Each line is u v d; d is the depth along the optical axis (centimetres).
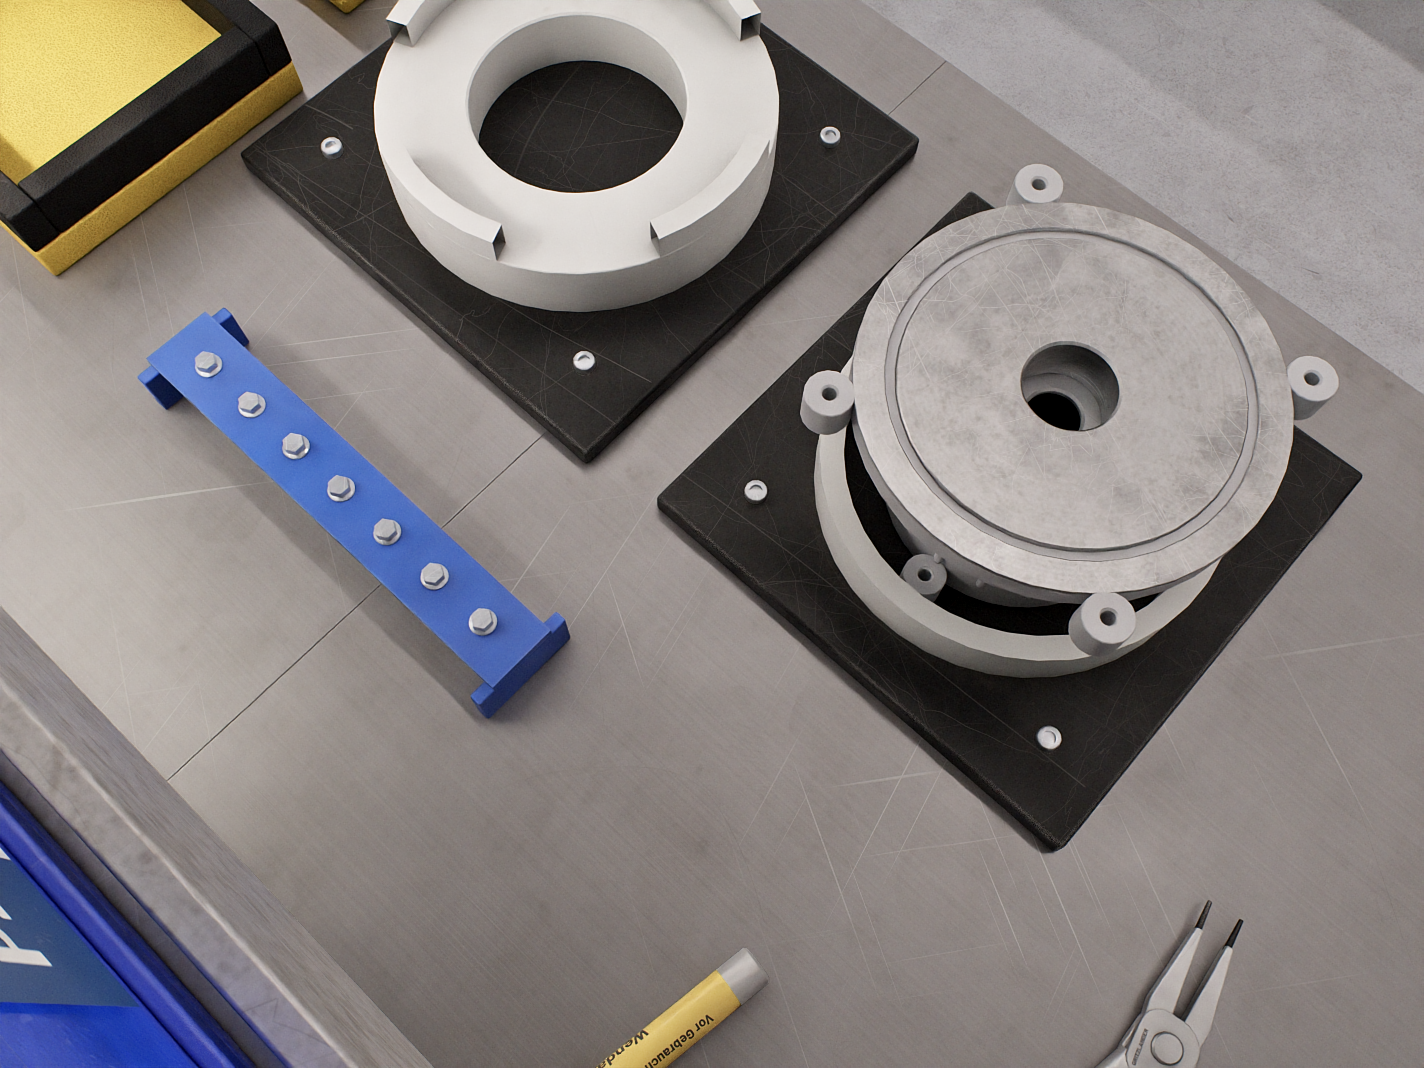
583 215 55.9
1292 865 50.6
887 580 50.6
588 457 55.7
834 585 53.2
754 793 51.2
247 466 56.1
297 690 52.5
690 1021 46.6
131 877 15.7
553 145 61.1
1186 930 49.6
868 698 52.7
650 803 51.0
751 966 47.4
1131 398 46.3
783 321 59.2
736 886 49.9
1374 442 57.3
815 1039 47.9
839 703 52.6
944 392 46.3
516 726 52.1
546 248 55.2
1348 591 54.8
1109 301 47.8
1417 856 50.8
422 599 50.8
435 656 53.1
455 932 49.1
